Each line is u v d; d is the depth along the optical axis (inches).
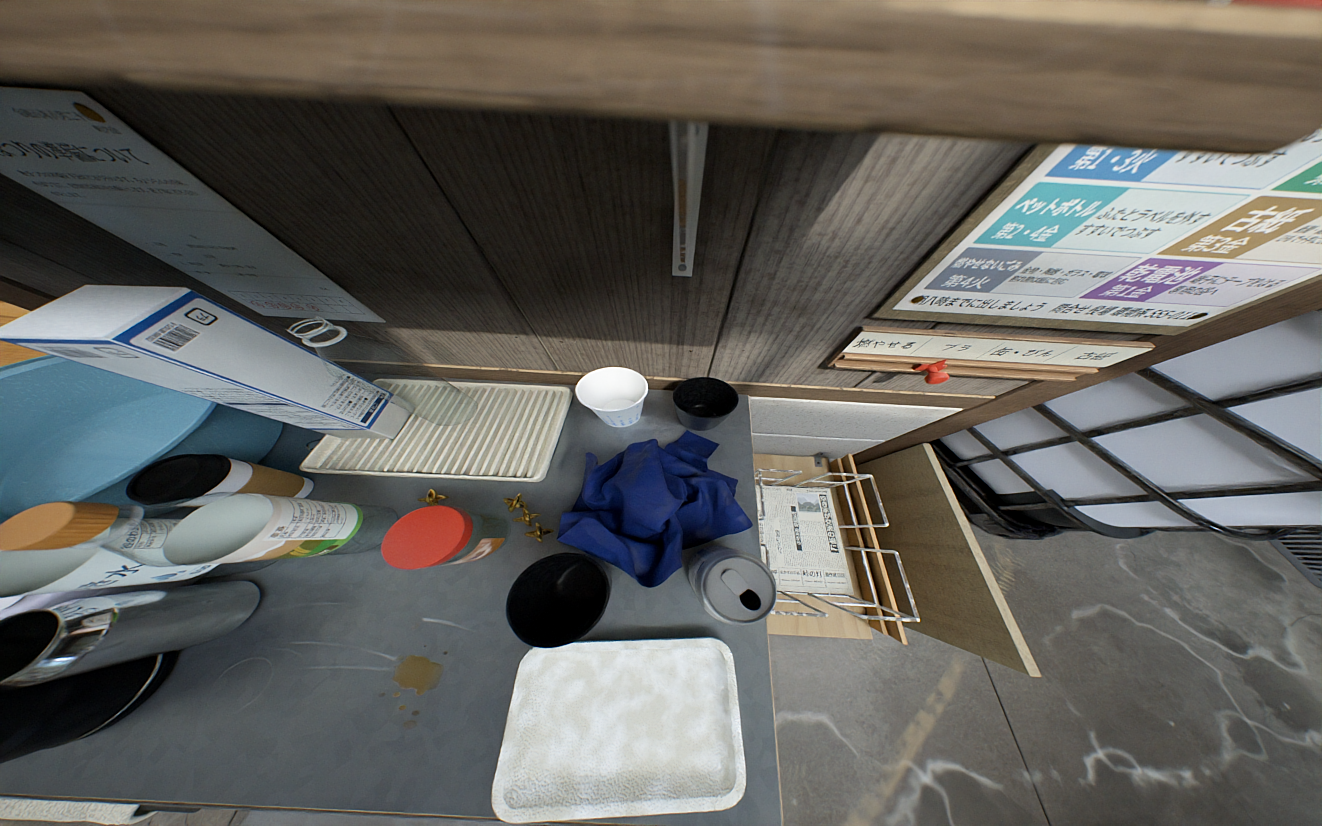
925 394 18.15
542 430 16.65
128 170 8.18
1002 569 41.28
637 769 9.46
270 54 1.98
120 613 8.70
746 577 9.08
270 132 7.33
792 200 8.18
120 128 7.27
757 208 8.46
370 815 8.88
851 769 29.91
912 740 31.25
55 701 8.57
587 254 10.18
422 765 9.47
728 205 8.43
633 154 7.40
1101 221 8.05
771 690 10.85
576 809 8.58
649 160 7.51
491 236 9.72
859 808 28.47
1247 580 41.61
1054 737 31.79
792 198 8.13
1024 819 28.46
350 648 11.06
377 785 9.21
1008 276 9.81
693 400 17.46
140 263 11.56
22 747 8.23
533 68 1.98
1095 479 31.72
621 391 17.21
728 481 15.21
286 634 11.22
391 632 11.37
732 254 9.89
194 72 2.09
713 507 13.56
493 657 11.06
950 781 29.68
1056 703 33.38
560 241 9.77
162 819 26.63
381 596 12.02
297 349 11.34
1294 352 20.52
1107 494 31.27
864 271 10.20
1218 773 30.69
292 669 10.67
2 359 19.96
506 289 12.03
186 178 8.30
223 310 9.43
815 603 24.33
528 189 8.30
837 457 32.76
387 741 9.74
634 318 13.13
